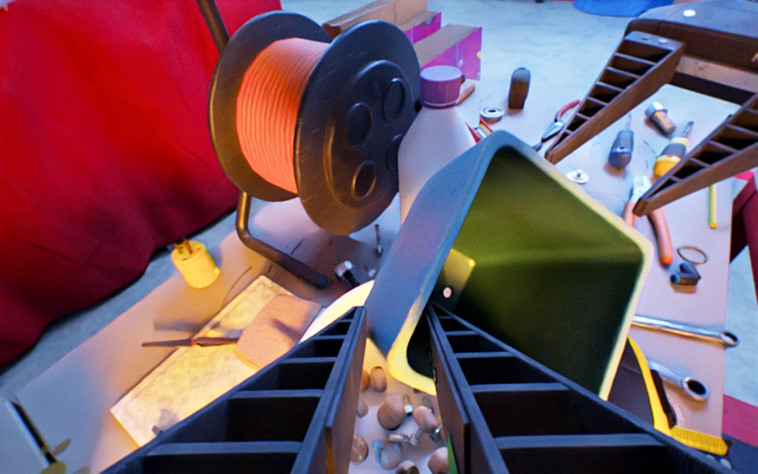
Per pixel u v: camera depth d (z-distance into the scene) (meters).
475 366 0.078
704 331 0.371
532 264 0.188
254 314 0.430
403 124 0.445
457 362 0.075
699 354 0.360
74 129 1.120
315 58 0.364
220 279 0.480
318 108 0.327
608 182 0.564
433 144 0.325
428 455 0.305
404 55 0.408
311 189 0.359
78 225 1.198
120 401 0.365
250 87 0.386
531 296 0.179
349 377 0.078
